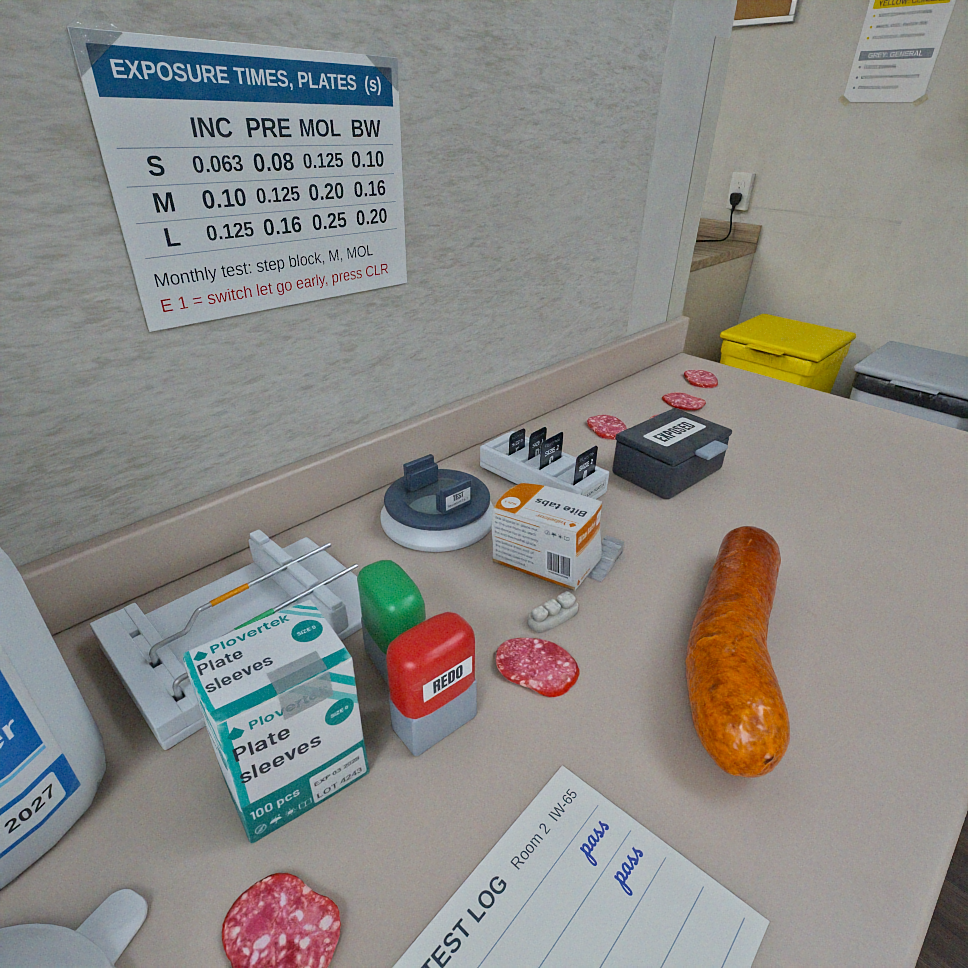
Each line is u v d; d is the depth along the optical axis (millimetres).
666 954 241
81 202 322
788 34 1850
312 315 442
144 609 406
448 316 536
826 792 300
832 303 2029
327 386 475
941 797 298
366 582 332
